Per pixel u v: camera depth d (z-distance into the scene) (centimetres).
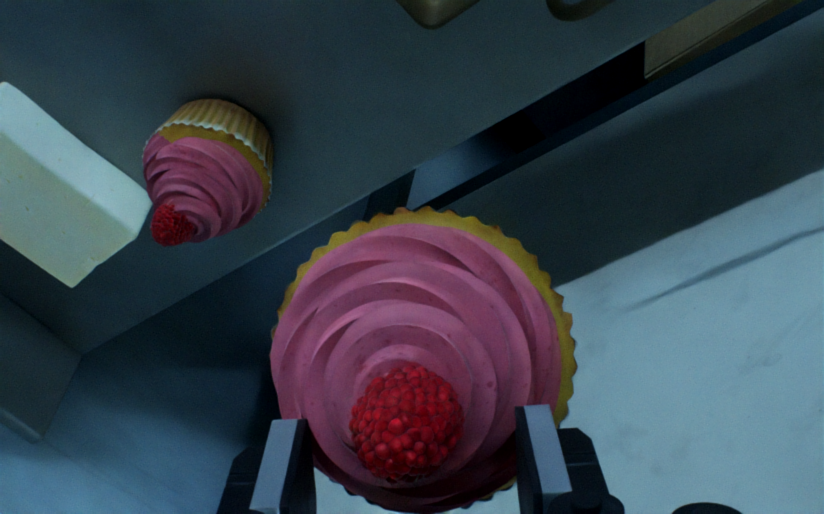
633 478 53.6
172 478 79.7
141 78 56.4
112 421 77.5
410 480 19.7
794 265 55.8
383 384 20.0
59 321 70.7
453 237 23.0
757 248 58.4
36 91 58.1
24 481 70.5
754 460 49.5
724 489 49.5
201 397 84.8
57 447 73.3
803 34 68.3
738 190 62.6
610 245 67.3
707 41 97.3
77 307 69.5
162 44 54.8
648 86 79.6
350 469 21.9
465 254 23.0
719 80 71.2
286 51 53.8
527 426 21.2
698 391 54.5
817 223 56.7
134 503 76.3
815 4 72.4
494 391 21.2
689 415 53.9
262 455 21.6
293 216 61.2
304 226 61.6
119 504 75.3
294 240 100.7
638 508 52.2
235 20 53.1
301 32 53.0
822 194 57.8
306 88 55.2
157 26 54.1
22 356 68.9
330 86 54.8
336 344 21.2
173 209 52.9
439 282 21.9
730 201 62.5
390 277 22.0
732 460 50.3
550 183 76.7
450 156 128.3
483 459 22.2
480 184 86.7
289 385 22.9
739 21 95.5
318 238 103.5
